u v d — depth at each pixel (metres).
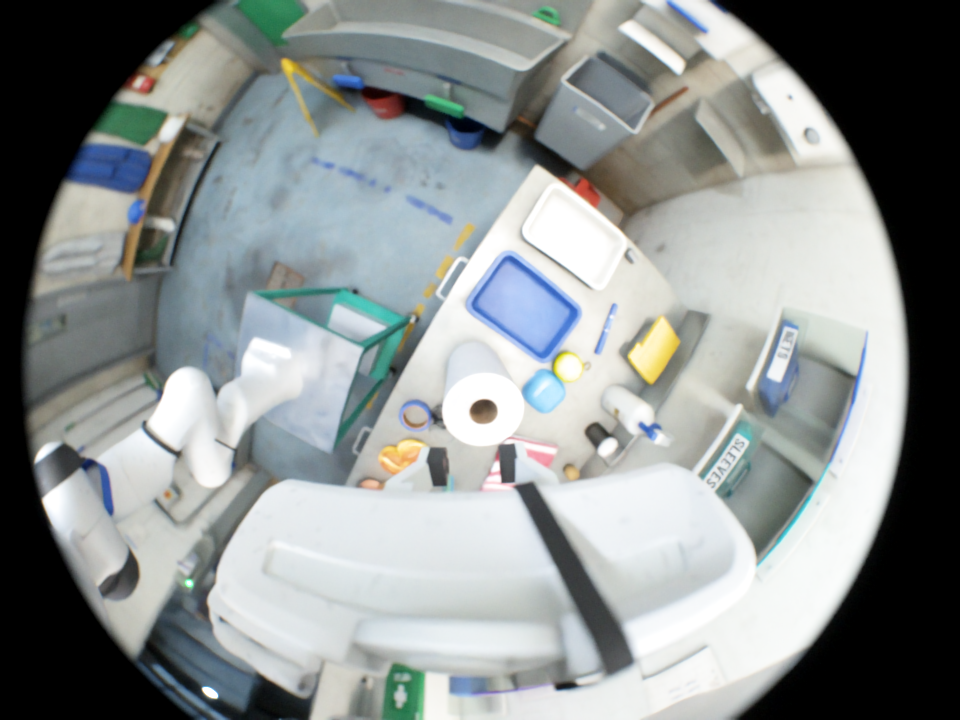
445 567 0.060
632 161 0.775
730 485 0.239
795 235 0.185
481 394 0.370
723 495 0.255
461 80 0.487
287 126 0.944
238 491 1.426
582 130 0.574
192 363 1.446
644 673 0.138
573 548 0.055
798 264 0.191
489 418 0.398
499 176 1.179
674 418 0.492
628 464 0.561
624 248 0.482
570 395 0.627
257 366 0.508
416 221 1.255
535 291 0.545
